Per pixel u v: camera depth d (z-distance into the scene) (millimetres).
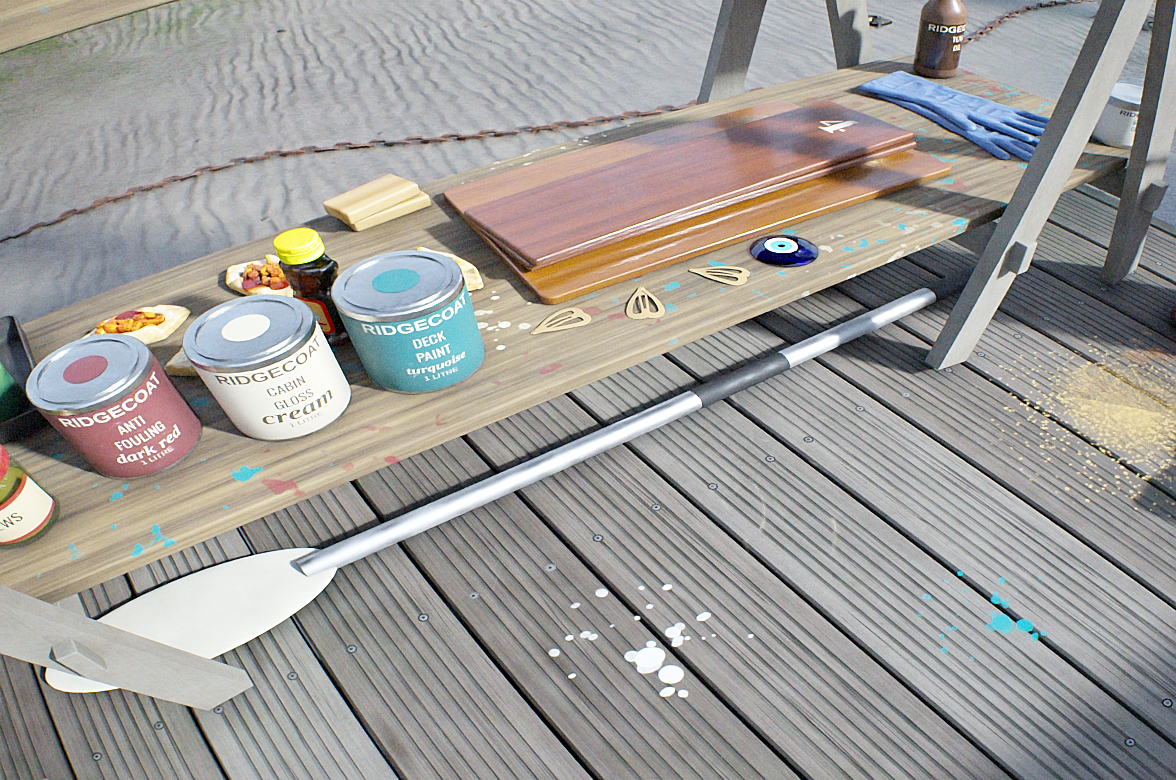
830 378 1157
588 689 841
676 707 820
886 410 1106
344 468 746
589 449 1054
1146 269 1313
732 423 1107
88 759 788
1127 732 752
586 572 949
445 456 1091
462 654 879
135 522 710
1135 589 875
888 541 955
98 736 809
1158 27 843
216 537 1011
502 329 876
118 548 689
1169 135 1011
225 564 960
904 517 977
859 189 1020
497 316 892
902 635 863
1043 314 1235
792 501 1007
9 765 779
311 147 3663
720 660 857
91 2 324
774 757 773
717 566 945
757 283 909
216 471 751
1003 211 1012
